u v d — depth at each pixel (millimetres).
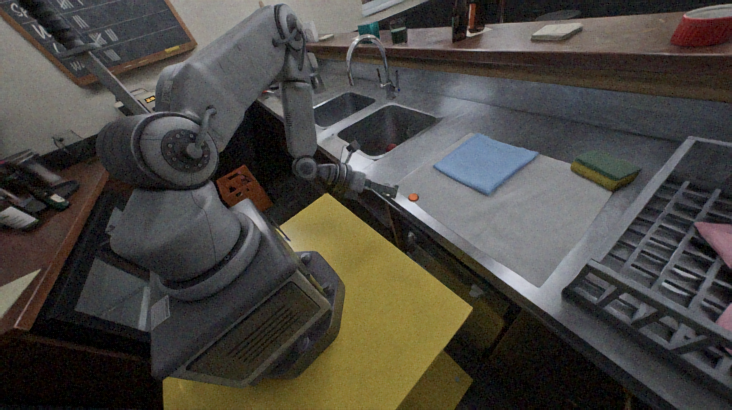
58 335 752
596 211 477
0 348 651
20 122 1427
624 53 519
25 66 1345
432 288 423
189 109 245
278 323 298
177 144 222
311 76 1421
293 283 287
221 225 262
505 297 582
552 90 697
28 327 661
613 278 303
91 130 1606
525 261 439
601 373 383
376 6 2368
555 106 713
